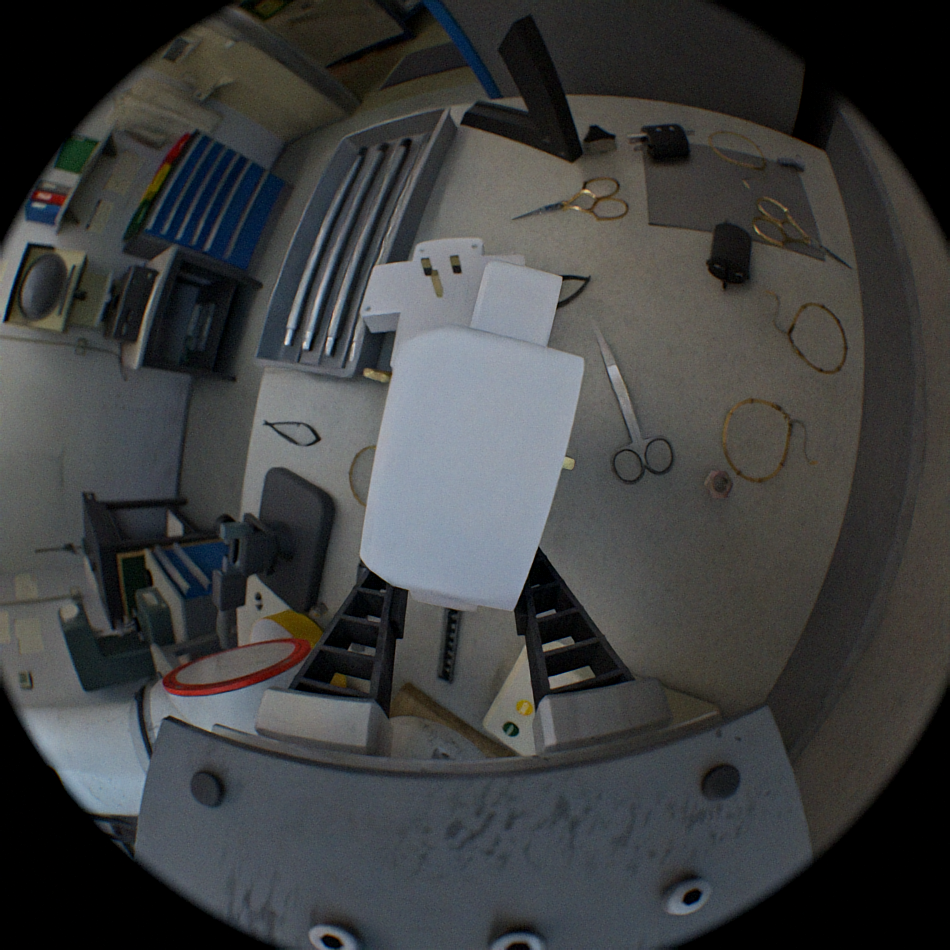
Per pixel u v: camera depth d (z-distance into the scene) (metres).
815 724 0.121
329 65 1.779
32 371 0.887
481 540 0.072
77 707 0.094
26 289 0.545
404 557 0.073
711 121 0.203
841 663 0.124
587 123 0.259
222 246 1.545
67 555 1.296
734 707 0.211
